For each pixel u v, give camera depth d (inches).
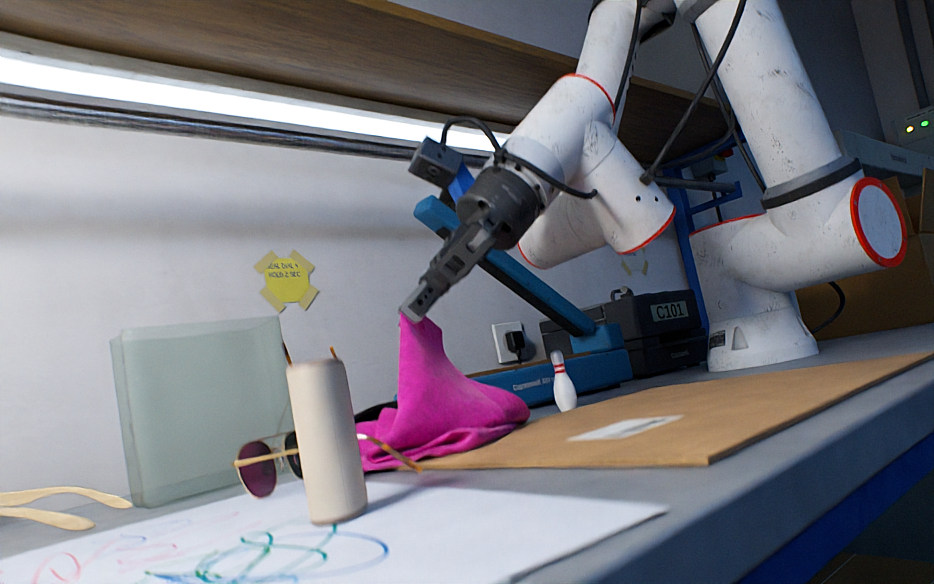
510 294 53.05
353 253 43.63
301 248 41.11
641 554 7.50
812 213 30.26
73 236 32.78
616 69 32.30
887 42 137.03
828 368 23.02
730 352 34.70
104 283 33.27
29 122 32.57
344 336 41.81
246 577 9.50
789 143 30.29
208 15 31.02
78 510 27.88
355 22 33.96
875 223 29.79
